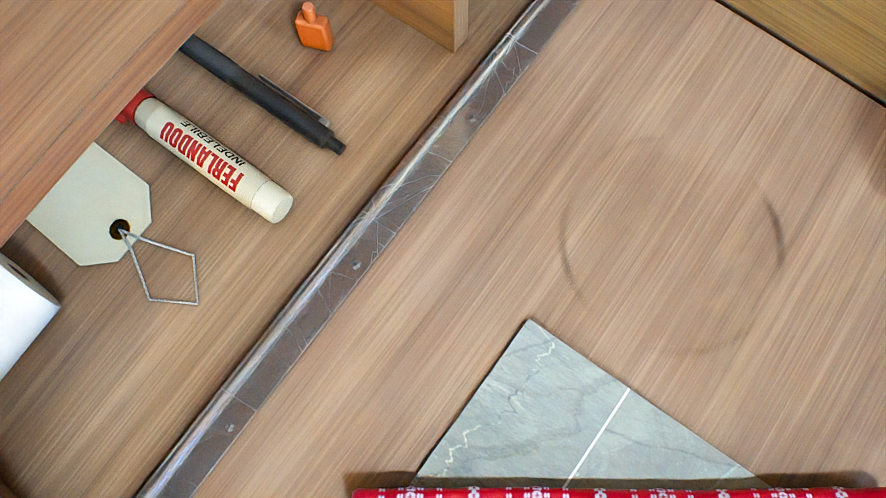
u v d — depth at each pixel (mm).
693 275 353
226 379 339
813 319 346
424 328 346
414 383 338
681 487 321
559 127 377
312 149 374
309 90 384
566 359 339
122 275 354
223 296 351
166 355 342
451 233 360
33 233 361
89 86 181
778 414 333
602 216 362
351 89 384
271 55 390
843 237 359
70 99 178
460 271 354
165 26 193
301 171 370
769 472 325
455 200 365
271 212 349
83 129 188
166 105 369
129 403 335
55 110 176
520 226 361
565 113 379
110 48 180
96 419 333
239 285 352
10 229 185
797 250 357
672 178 368
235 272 354
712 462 324
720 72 387
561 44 392
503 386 335
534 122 378
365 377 339
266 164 371
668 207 364
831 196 365
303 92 383
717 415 333
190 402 335
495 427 329
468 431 329
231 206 364
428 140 369
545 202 365
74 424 332
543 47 390
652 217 362
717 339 344
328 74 387
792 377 338
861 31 396
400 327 346
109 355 342
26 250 358
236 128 377
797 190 366
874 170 370
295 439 331
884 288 351
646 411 331
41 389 337
